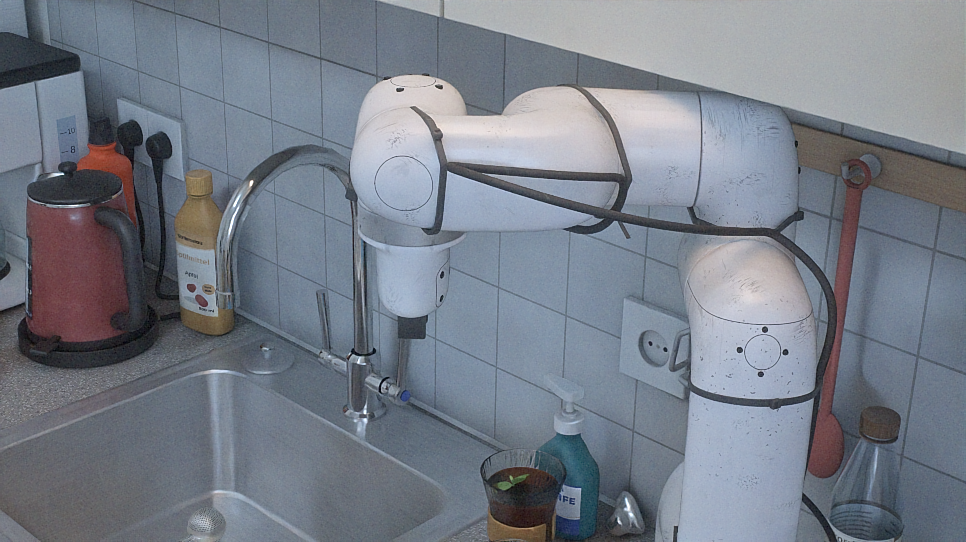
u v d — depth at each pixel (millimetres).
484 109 1548
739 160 950
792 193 976
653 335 1463
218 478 1888
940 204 1188
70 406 1745
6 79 1882
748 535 950
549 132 912
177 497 1857
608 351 1517
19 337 1873
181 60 1933
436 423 1724
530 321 1589
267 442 1823
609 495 1577
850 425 1323
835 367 1279
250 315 1985
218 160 1936
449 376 1716
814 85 874
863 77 849
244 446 1861
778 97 895
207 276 1897
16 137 1918
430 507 1622
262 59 1804
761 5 885
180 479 1854
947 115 818
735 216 975
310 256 1848
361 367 1703
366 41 1654
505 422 1667
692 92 975
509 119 916
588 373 1547
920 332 1244
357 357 1705
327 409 1753
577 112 931
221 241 1506
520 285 1585
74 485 1739
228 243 1506
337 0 1670
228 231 1504
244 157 1891
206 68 1896
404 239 980
